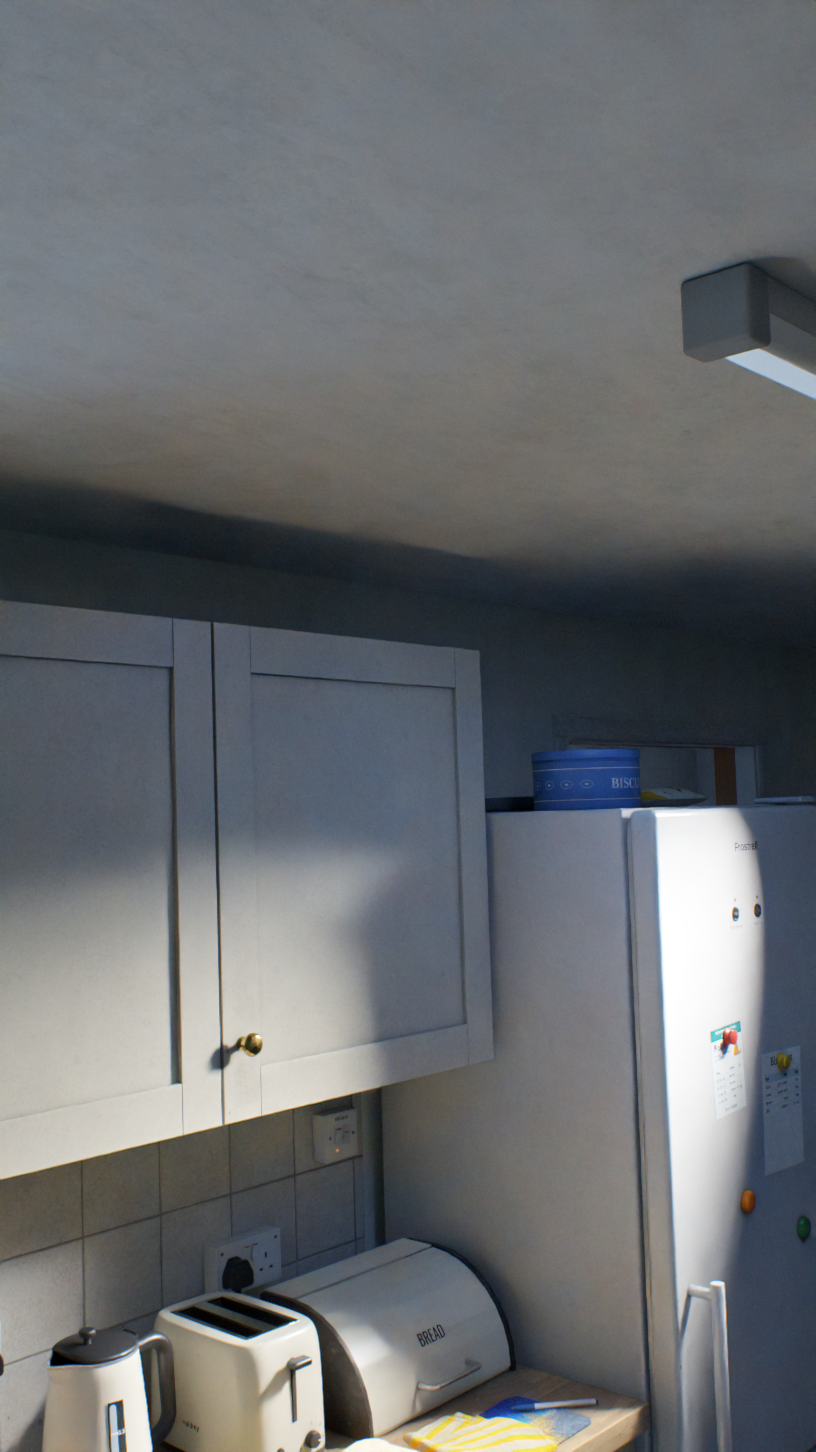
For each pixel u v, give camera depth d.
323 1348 2.160
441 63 0.858
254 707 2.082
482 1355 2.306
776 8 0.811
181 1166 2.318
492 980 2.475
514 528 2.273
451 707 2.425
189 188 1.017
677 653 3.636
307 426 1.644
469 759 2.439
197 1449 2.035
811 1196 2.577
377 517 2.156
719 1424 2.193
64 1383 1.887
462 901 2.401
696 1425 2.232
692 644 3.697
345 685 2.231
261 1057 2.045
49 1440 1.889
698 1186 2.286
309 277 1.191
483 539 2.356
